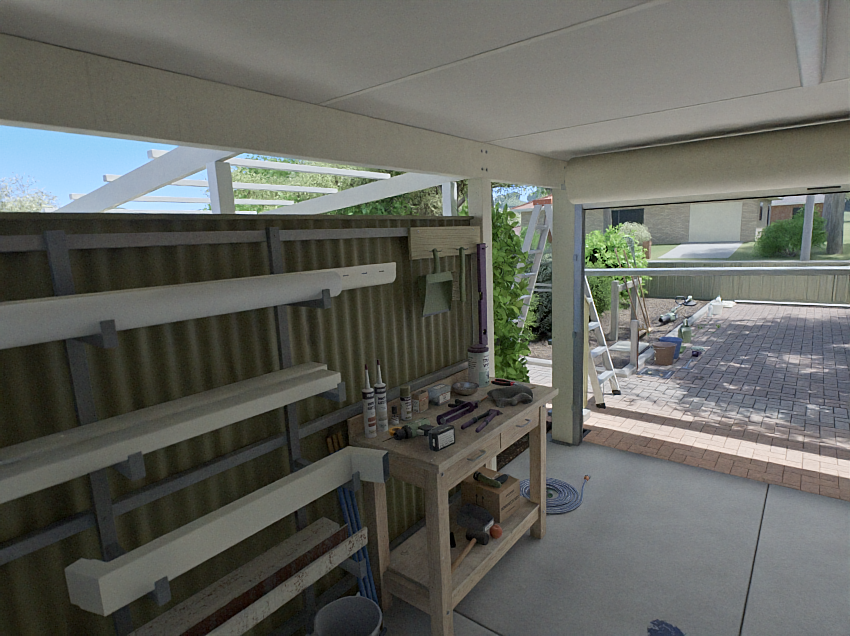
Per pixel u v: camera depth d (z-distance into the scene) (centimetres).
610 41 136.6
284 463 195.2
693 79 175.8
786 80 182.0
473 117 219.0
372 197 464.9
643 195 312.9
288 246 190.0
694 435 408.4
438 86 171.2
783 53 152.5
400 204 1071.7
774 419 434.4
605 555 263.3
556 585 242.6
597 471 354.8
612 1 112.6
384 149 217.1
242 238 168.7
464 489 272.3
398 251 238.8
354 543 182.1
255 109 166.9
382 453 169.3
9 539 128.1
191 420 133.0
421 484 201.3
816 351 651.9
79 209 386.2
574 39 134.1
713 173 281.0
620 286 728.9
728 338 746.5
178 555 125.4
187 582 168.5
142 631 145.7
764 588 234.8
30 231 127.1
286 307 182.0
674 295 1148.1
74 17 109.2
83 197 376.9
